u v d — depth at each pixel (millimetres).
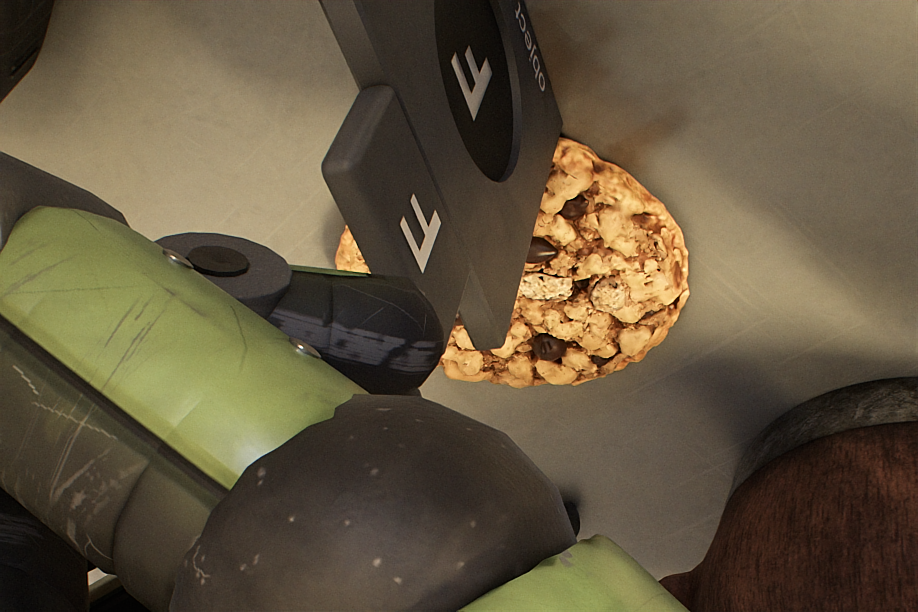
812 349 315
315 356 66
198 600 58
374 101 165
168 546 59
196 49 255
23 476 62
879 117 249
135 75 262
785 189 270
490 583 57
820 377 323
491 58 219
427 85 181
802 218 277
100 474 59
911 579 264
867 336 307
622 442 359
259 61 256
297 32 248
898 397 309
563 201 270
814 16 230
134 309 60
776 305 303
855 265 287
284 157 281
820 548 279
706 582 313
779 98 249
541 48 246
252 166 284
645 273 298
